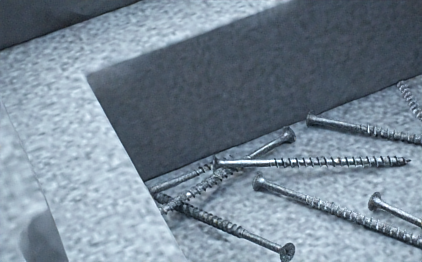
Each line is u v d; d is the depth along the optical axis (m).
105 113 0.499
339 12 0.517
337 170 0.516
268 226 0.495
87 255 0.399
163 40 0.492
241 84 0.519
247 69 0.515
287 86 0.530
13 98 0.477
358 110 0.546
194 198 0.517
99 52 0.493
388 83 0.553
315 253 0.479
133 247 0.398
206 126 0.525
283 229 0.493
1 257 0.352
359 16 0.522
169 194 0.521
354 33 0.527
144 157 0.522
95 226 0.409
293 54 0.521
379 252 0.473
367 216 0.491
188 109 0.516
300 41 0.518
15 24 0.501
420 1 0.531
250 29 0.503
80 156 0.441
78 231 0.409
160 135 0.518
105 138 0.447
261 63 0.516
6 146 0.394
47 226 0.369
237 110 0.527
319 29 0.518
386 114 0.540
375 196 0.488
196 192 0.504
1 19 0.497
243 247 0.488
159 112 0.510
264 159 0.511
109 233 0.406
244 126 0.534
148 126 0.513
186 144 0.527
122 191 0.422
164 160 0.527
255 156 0.521
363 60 0.539
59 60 0.493
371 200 0.488
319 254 0.478
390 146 0.523
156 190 0.520
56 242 0.375
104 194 0.422
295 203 0.504
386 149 0.522
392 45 0.540
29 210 0.367
